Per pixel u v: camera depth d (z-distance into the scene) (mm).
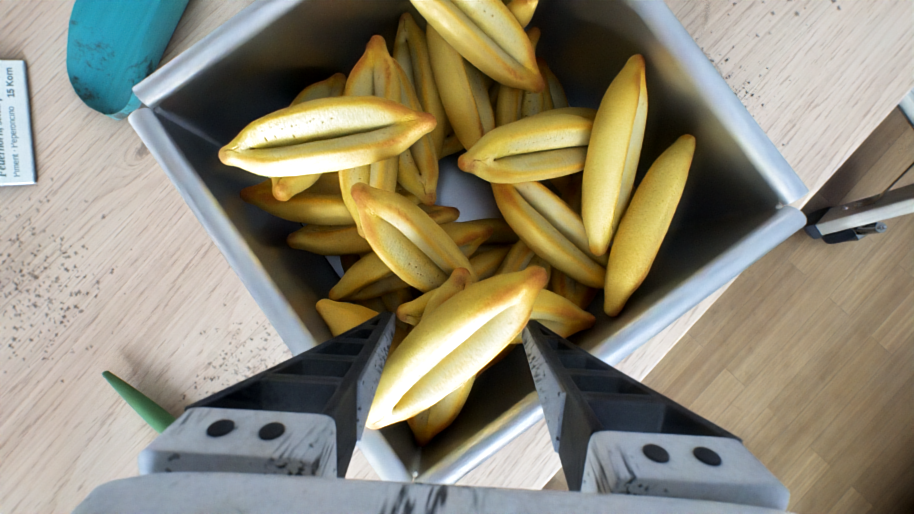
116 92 248
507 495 57
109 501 54
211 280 248
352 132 158
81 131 252
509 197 183
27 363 247
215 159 188
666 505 57
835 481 972
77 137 252
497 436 151
